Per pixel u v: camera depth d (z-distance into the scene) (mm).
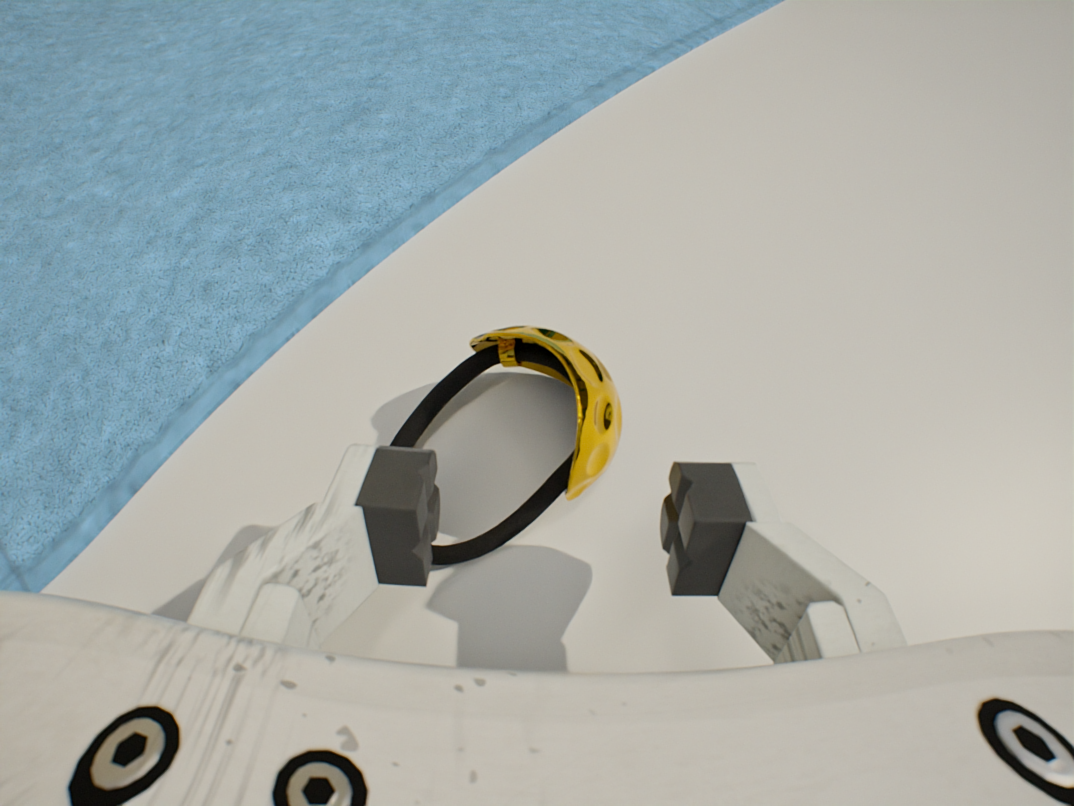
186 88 220
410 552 85
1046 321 161
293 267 161
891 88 230
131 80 228
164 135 201
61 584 115
